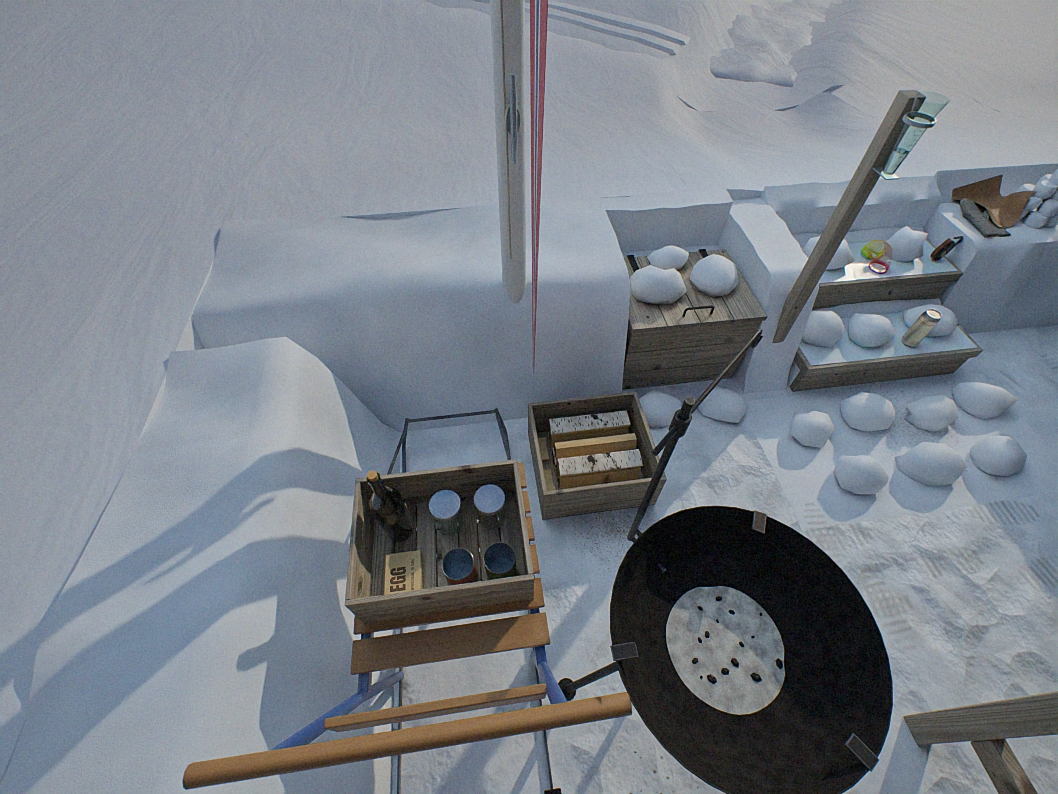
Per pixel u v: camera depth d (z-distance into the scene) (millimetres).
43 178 2323
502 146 1309
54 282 1753
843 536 1723
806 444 1927
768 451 1936
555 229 1888
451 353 1816
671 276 1843
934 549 1694
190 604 1043
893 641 1514
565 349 1863
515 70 1165
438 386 1905
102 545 1111
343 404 1663
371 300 1664
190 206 2025
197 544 1143
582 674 1455
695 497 1811
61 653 960
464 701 836
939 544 1705
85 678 940
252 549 1156
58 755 877
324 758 623
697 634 1195
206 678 963
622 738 1358
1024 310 2317
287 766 618
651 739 1357
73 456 1276
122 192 2166
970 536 1723
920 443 1871
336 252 1769
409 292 1679
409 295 1680
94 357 1494
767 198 2123
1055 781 1300
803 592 1216
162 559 1111
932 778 1305
